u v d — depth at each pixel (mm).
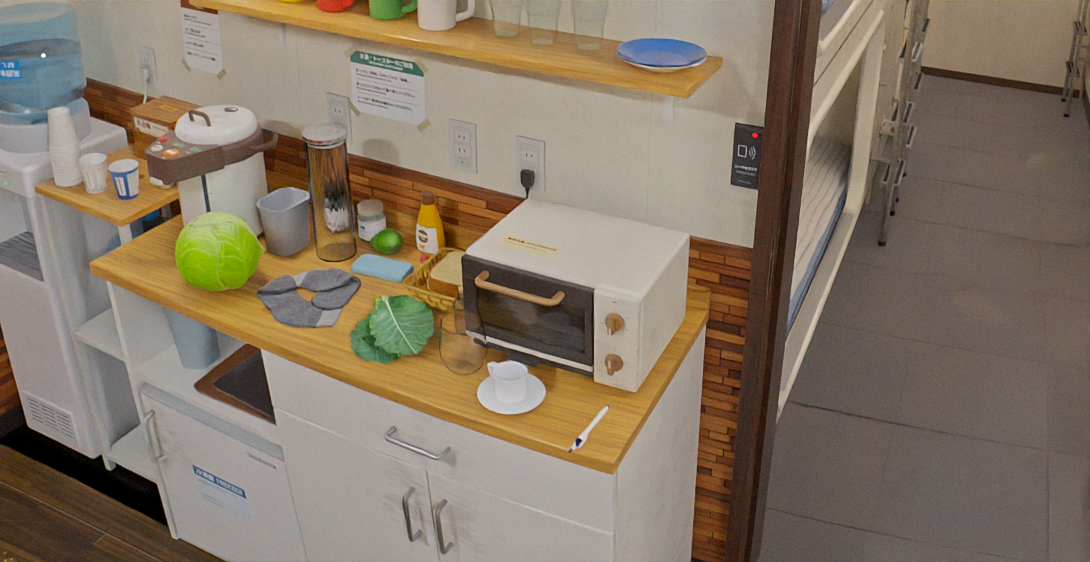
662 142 1798
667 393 1636
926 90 6018
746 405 1828
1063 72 6087
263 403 1752
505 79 1863
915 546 2223
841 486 2446
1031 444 2652
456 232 1956
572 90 1825
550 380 1553
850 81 4141
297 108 2052
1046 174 4779
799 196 1853
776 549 2191
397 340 1573
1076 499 2405
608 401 1515
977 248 3926
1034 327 3321
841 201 3662
